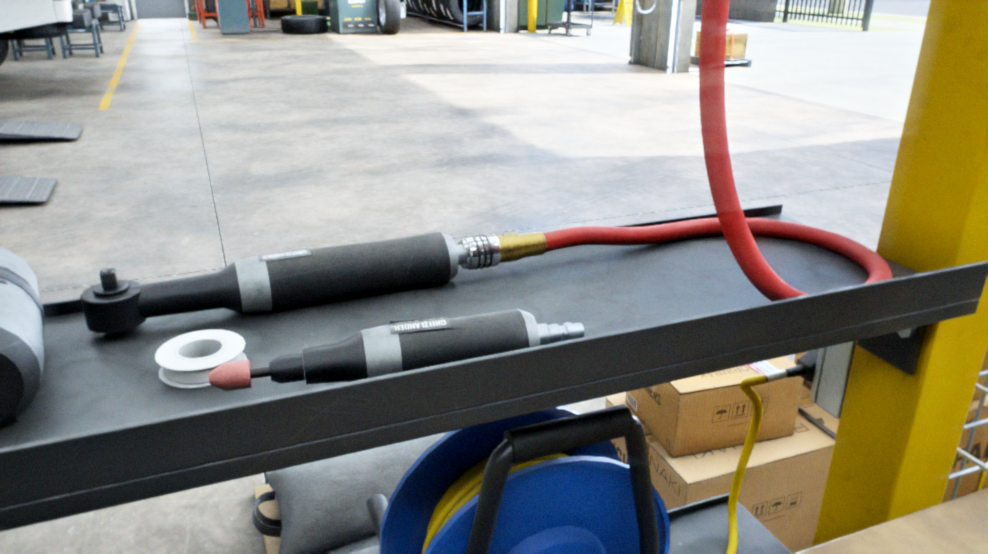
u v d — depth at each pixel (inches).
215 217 151.72
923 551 18.49
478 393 17.01
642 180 179.13
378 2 501.07
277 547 66.54
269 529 60.50
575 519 23.27
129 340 19.91
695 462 53.71
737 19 645.65
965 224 23.25
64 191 167.42
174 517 71.00
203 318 21.14
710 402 53.05
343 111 255.03
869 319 21.20
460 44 449.21
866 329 21.31
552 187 173.15
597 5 737.89
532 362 17.26
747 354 19.85
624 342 18.09
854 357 27.98
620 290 23.12
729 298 22.64
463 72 341.99
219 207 157.70
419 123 237.80
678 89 302.57
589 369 17.99
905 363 25.61
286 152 201.80
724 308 21.99
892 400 26.64
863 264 24.52
